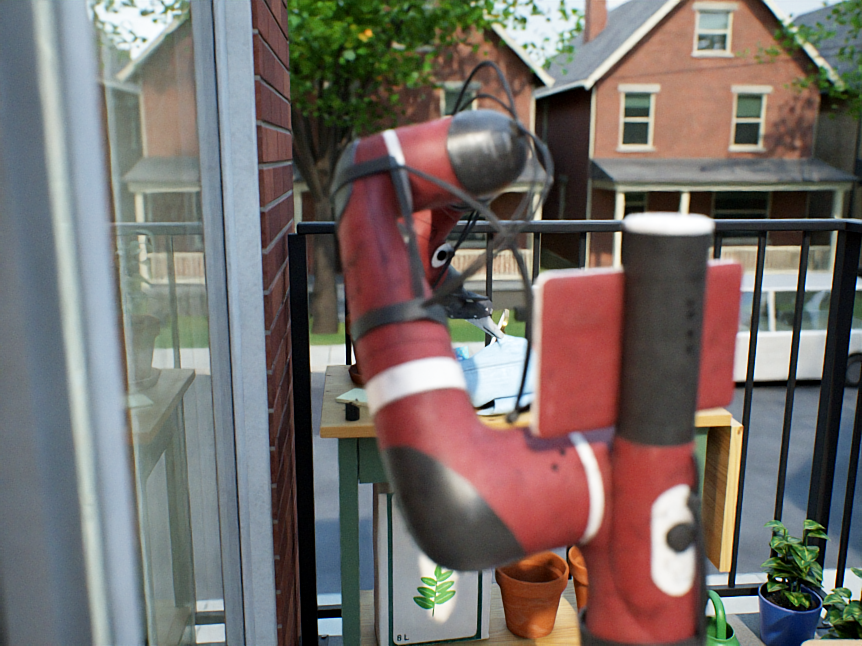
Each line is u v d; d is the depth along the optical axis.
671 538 0.774
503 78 0.976
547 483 0.789
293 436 2.017
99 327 0.527
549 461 0.801
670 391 0.756
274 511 1.535
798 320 1.950
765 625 2.009
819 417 2.028
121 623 0.564
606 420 0.797
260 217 1.417
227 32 1.312
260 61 1.383
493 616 1.798
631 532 0.793
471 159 0.921
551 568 1.785
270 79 1.552
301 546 1.932
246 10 1.308
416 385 0.808
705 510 1.604
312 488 1.905
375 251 0.869
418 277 0.848
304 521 1.920
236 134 1.346
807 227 1.880
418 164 0.919
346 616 1.520
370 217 0.886
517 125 0.930
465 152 0.919
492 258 0.802
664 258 0.731
